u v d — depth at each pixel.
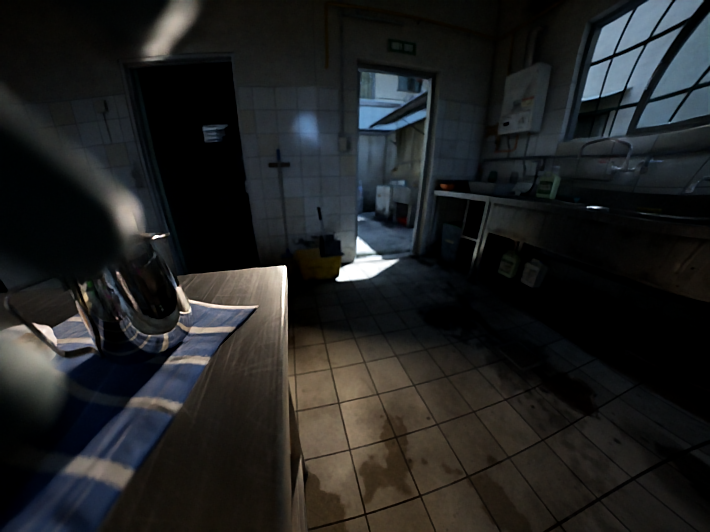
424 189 2.407
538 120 1.565
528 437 0.716
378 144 5.473
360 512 0.568
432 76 1.934
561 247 1.153
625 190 1.131
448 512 0.547
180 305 0.196
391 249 2.918
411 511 0.561
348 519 0.553
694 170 0.875
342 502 0.594
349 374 1.068
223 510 0.090
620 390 0.823
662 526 0.476
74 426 0.119
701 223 0.800
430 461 0.689
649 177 1.014
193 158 4.748
